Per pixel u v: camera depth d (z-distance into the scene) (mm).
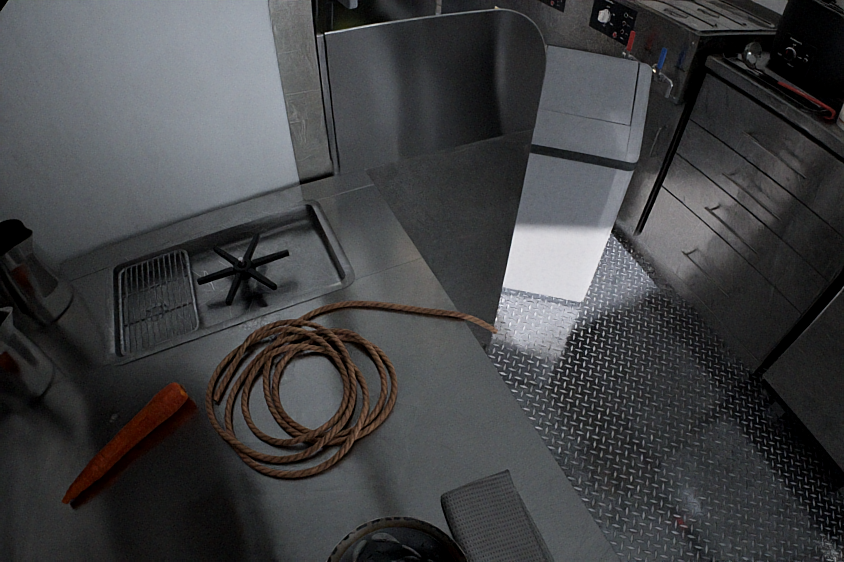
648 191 1694
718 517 1229
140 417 434
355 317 549
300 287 618
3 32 382
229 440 436
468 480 429
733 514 1231
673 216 1621
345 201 685
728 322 1528
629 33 1430
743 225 1356
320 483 425
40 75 439
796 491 1261
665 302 1758
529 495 419
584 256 1565
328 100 709
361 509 410
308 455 435
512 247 1615
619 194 1352
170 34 485
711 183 1419
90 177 556
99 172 558
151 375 493
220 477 424
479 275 1223
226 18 502
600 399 1492
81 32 432
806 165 1095
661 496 1280
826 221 1091
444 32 704
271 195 694
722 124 1302
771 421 1423
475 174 961
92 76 472
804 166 1102
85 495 401
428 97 782
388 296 570
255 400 478
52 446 430
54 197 547
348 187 706
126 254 615
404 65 720
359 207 676
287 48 562
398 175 878
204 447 442
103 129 523
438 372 504
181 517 396
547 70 1253
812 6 1017
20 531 369
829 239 1098
